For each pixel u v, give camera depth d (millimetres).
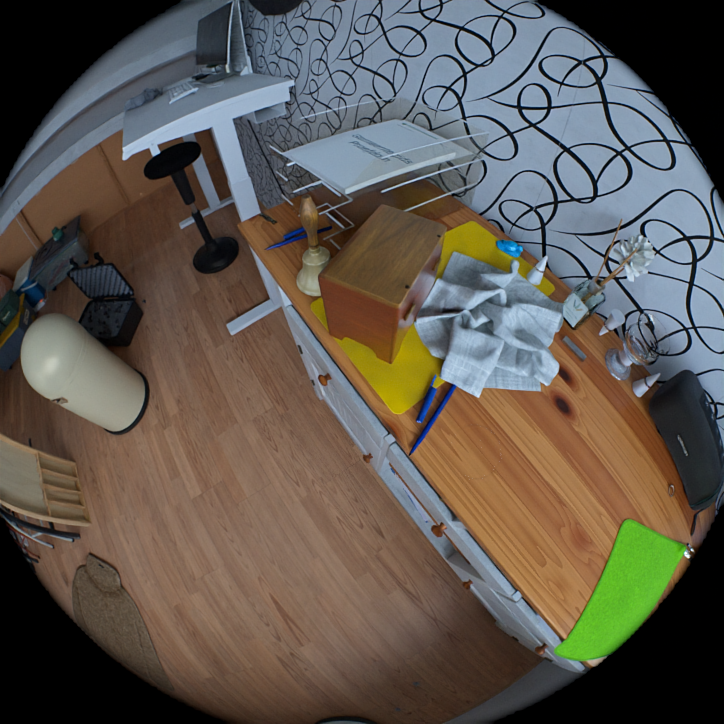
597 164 342
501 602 543
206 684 711
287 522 1158
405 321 380
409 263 339
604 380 409
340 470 1266
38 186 1479
